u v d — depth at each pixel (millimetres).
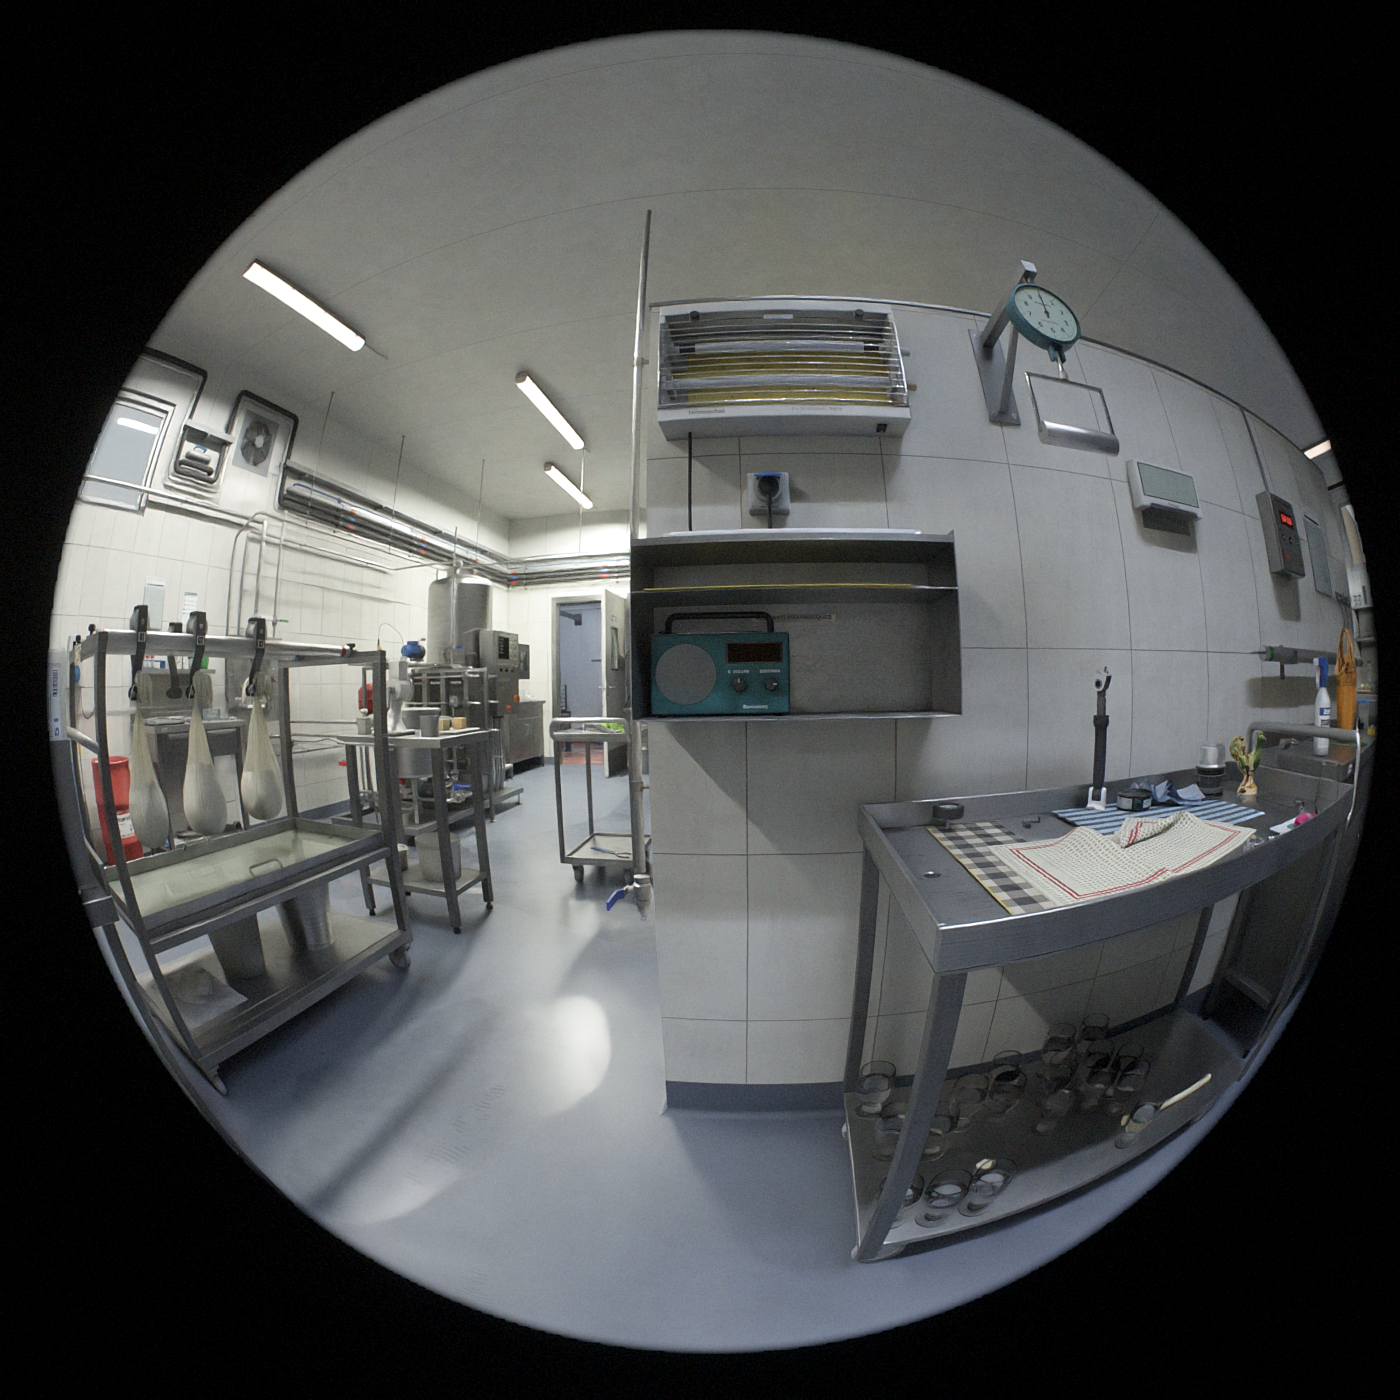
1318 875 597
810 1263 610
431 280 2453
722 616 1092
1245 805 778
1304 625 1001
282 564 3605
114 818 613
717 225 2329
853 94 1120
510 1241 625
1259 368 1830
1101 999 1102
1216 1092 479
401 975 1823
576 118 1323
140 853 1657
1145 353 2713
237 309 1767
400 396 3871
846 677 1162
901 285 2789
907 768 1154
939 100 976
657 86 1139
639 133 1515
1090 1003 1106
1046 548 1116
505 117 1177
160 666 2267
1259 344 1473
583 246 2440
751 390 1164
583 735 3057
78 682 1300
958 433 1131
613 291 2949
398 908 1888
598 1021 1689
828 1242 677
